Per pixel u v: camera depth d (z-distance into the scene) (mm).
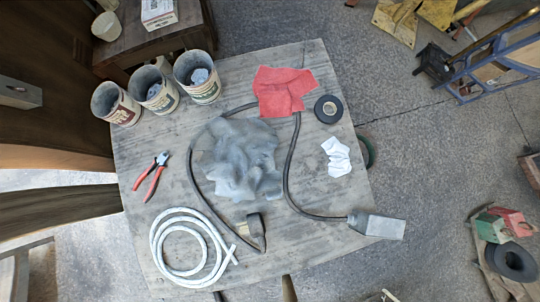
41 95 441
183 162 616
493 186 1688
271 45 1749
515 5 2045
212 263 580
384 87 1750
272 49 677
